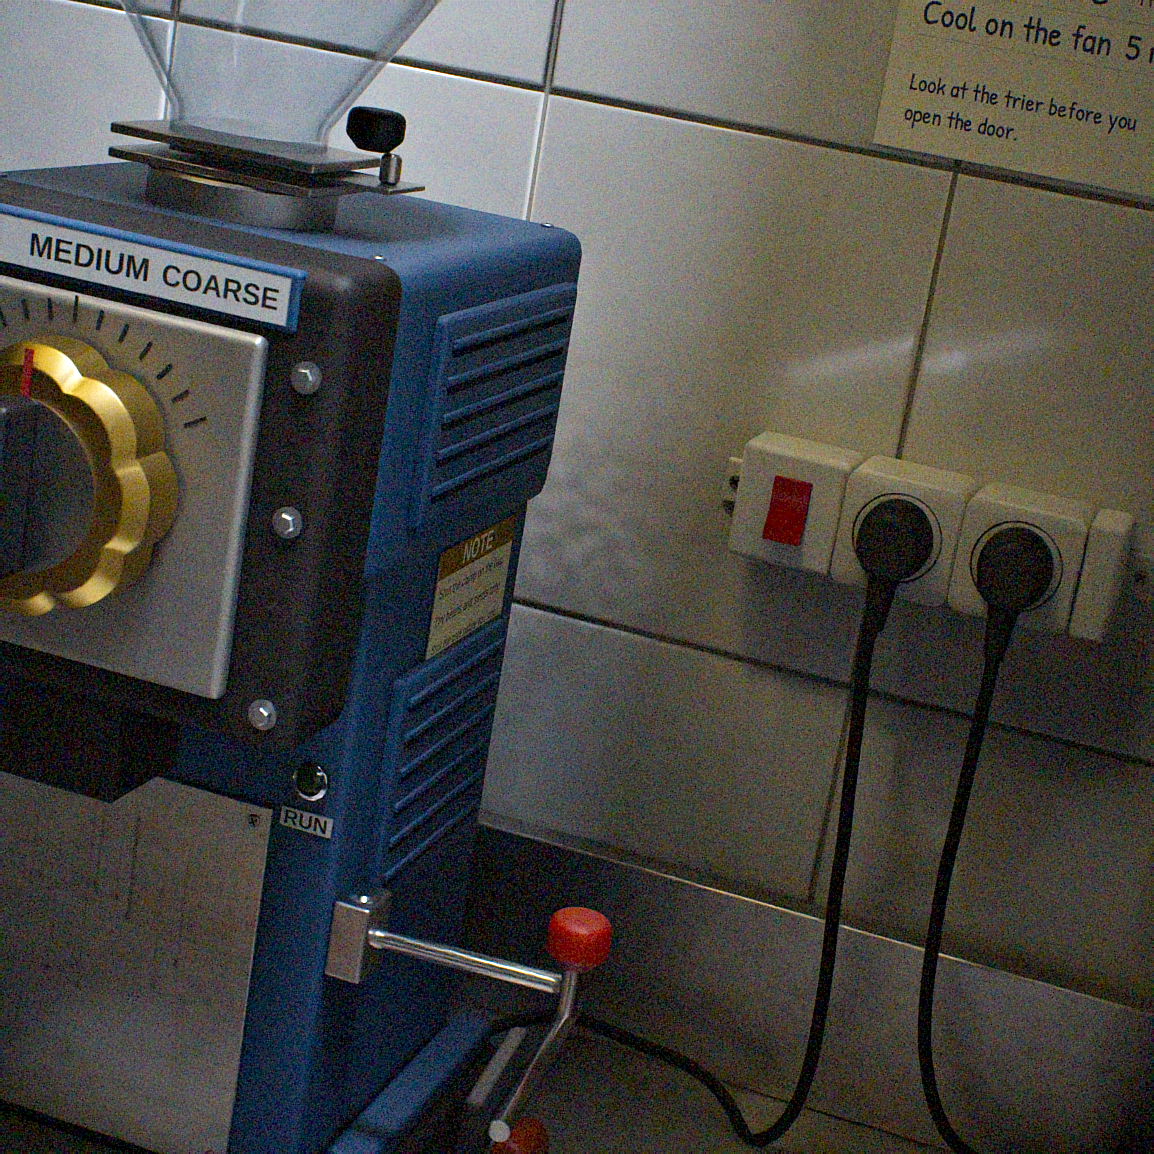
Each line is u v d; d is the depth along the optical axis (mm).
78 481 735
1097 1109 1073
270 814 862
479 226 919
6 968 914
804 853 1114
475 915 1154
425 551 861
